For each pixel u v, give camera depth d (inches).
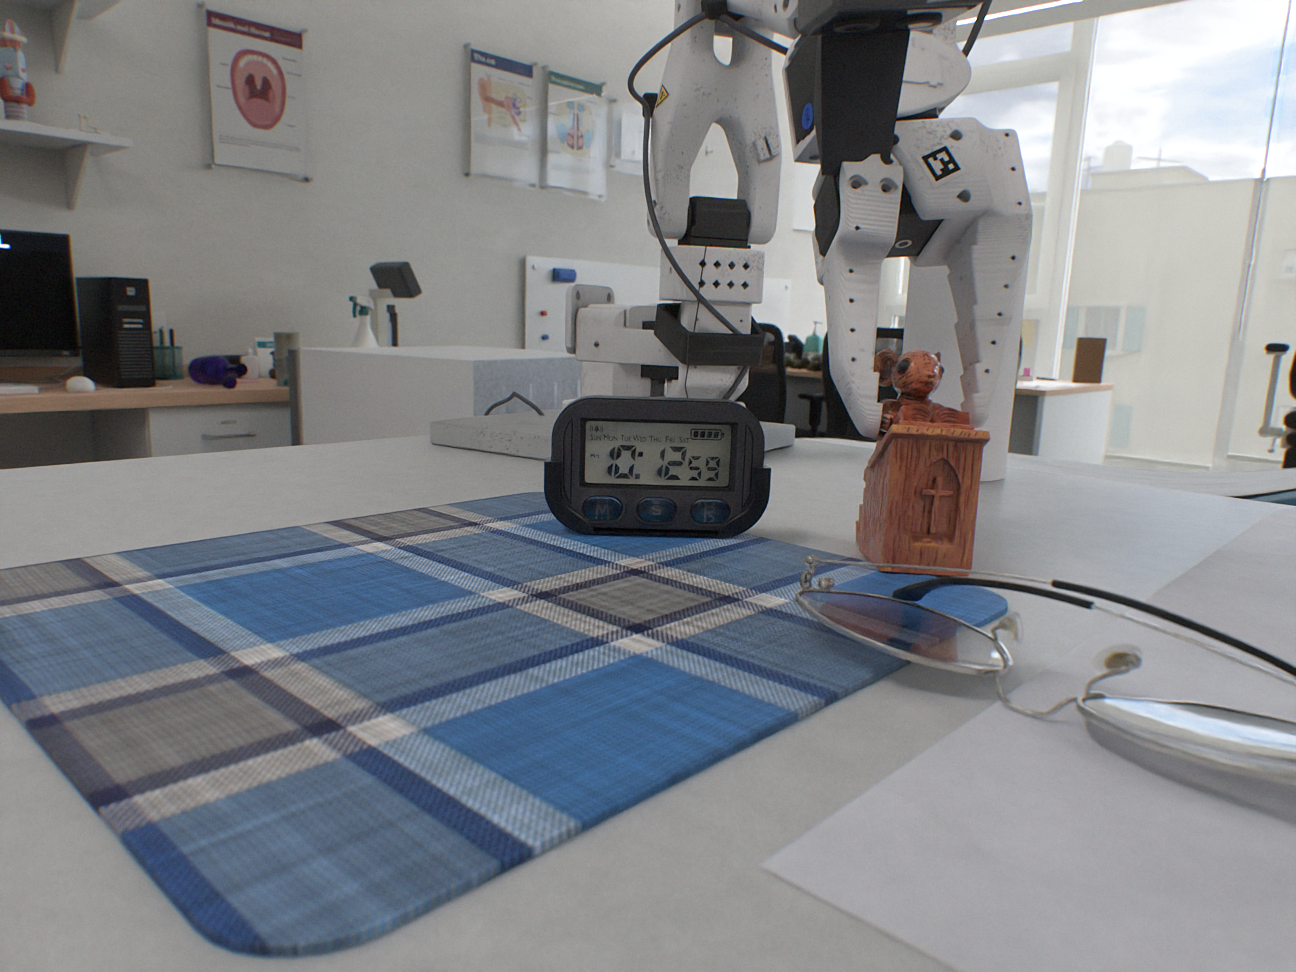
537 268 149.99
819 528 14.26
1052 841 5.72
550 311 153.39
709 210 19.14
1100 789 6.40
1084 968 4.59
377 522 13.35
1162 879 5.37
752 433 12.83
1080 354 166.94
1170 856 5.60
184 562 10.97
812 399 163.65
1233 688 8.32
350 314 128.40
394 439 22.35
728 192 182.94
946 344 18.65
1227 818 6.07
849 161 11.71
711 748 6.68
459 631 8.94
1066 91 198.57
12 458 101.89
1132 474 90.90
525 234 148.23
